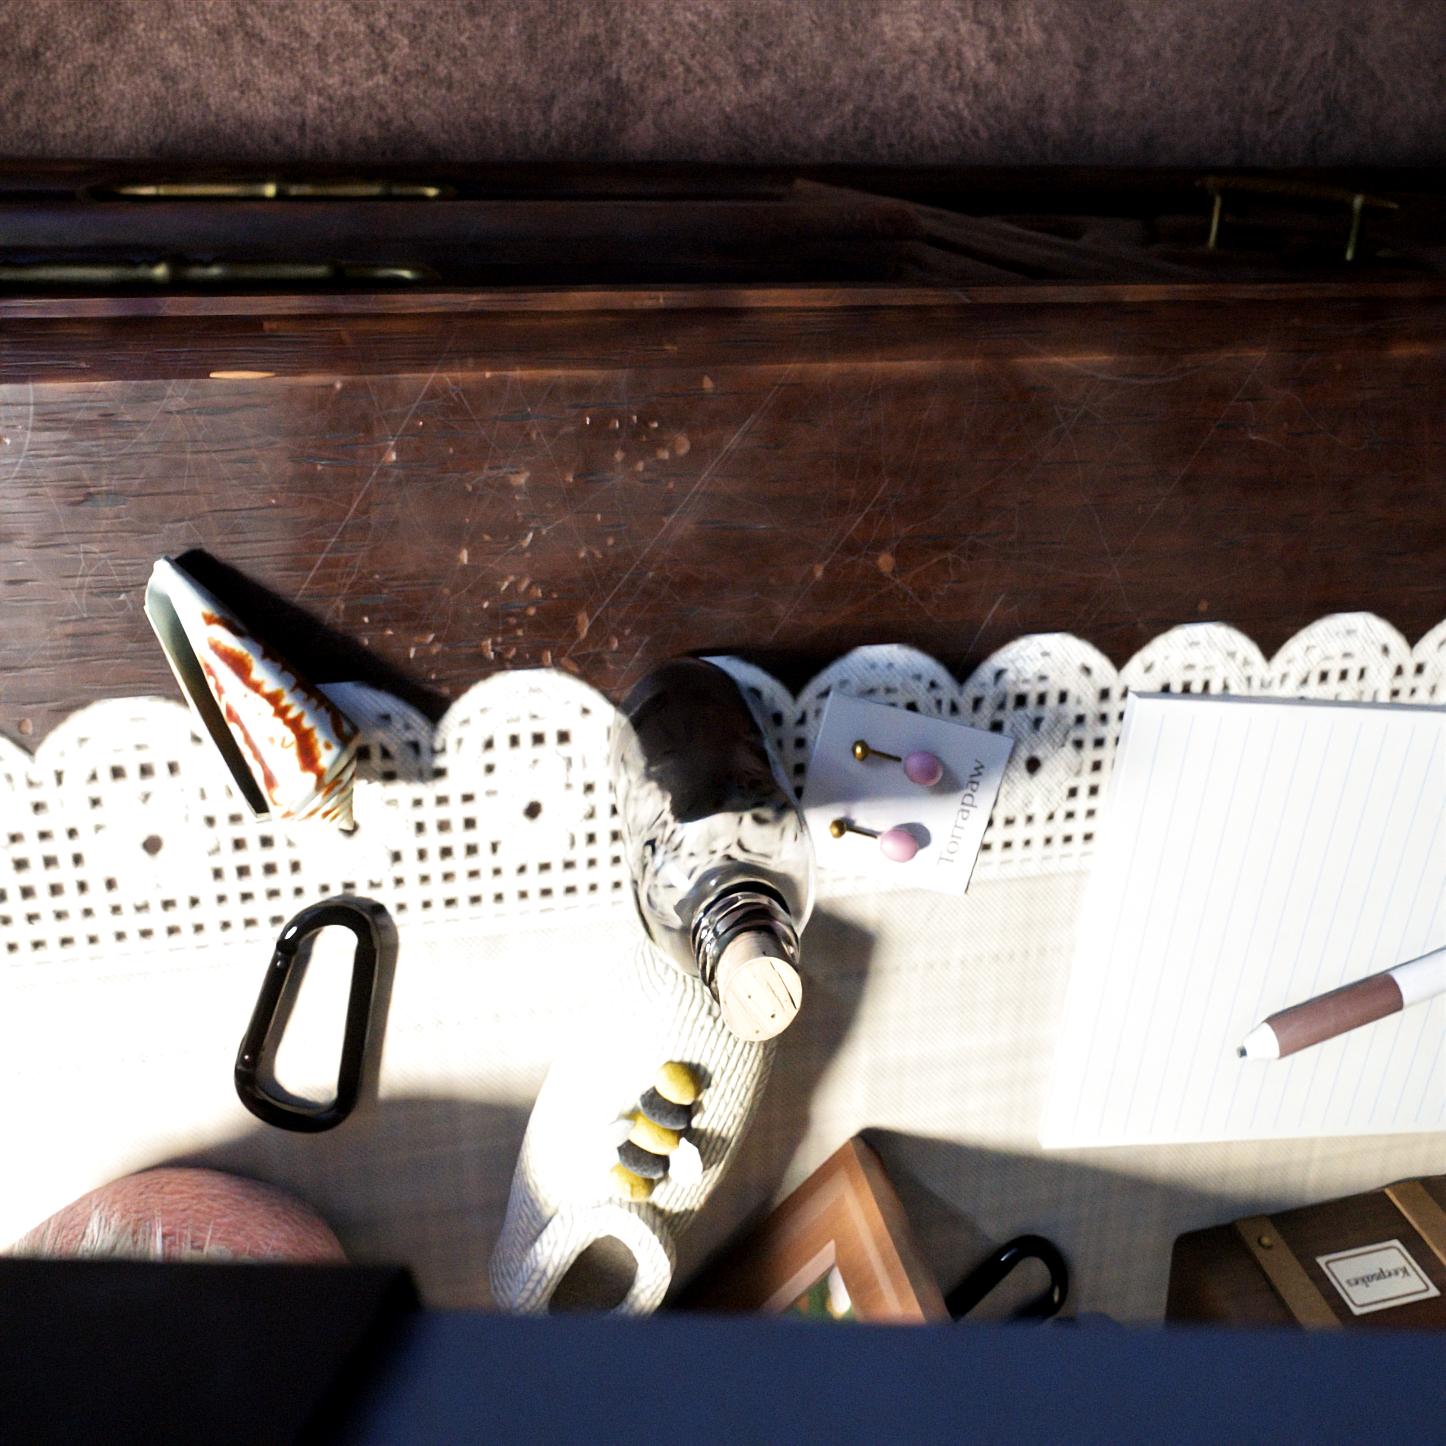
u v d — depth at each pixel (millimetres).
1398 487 327
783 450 291
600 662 299
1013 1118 372
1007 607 316
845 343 288
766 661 308
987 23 1012
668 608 298
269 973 302
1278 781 343
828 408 289
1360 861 359
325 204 498
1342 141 1105
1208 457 313
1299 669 339
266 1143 324
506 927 316
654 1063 291
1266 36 1061
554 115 971
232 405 263
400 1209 339
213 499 269
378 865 304
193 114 922
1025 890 345
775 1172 361
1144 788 335
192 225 486
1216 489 317
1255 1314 374
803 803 320
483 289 280
